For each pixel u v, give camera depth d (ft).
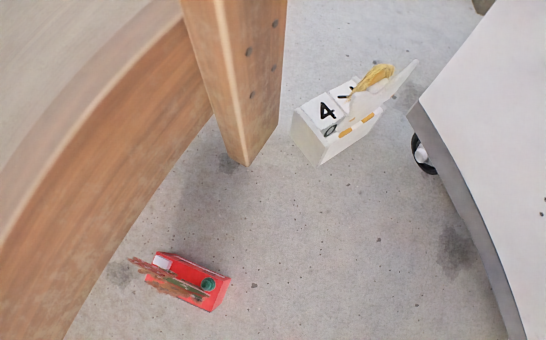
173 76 0.651
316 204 1.286
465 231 1.245
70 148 0.466
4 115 0.587
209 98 0.861
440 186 1.320
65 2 0.733
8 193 0.411
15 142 0.560
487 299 1.131
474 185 0.824
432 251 1.216
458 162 0.871
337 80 1.509
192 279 0.949
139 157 0.703
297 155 1.361
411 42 1.637
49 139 0.446
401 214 1.273
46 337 0.619
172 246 1.215
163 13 0.546
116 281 1.155
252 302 1.146
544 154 0.529
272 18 0.674
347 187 1.313
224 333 1.100
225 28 0.523
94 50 0.648
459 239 1.232
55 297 0.604
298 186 1.312
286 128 1.407
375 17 1.702
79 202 0.560
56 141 0.445
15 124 0.577
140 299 1.134
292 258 1.208
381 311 1.131
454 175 0.909
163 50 0.564
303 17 1.675
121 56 0.506
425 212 1.277
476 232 0.868
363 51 1.589
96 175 0.576
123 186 0.698
